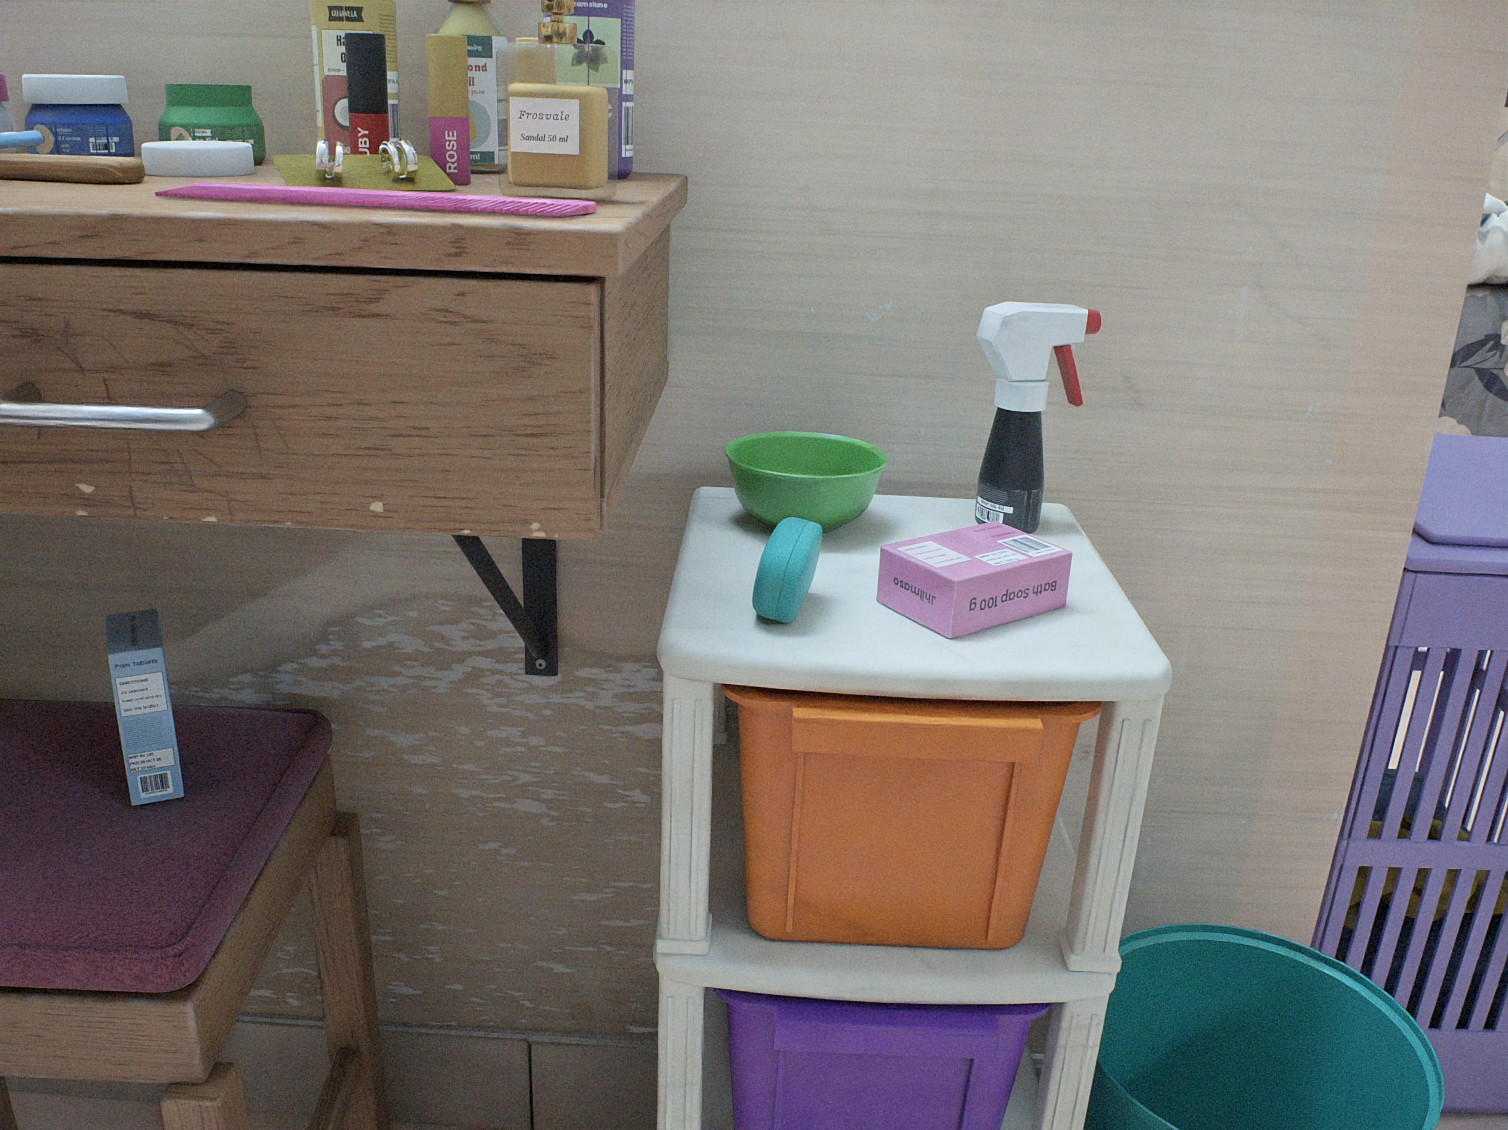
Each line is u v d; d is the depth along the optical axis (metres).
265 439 0.527
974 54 0.775
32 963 0.626
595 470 0.531
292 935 1.023
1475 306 2.604
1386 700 0.966
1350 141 0.788
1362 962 1.108
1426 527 0.966
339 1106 0.911
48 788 0.756
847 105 0.787
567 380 0.515
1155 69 0.775
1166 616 0.907
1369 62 0.770
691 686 0.616
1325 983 0.906
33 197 0.533
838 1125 0.721
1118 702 0.615
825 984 0.663
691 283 0.829
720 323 0.838
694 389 0.854
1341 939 1.122
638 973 1.028
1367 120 0.783
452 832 0.984
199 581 0.912
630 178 0.745
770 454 0.808
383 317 0.507
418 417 0.522
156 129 0.799
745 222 0.814
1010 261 0.820
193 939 0.644
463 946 1.022
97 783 0.763
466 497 0.534
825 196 0.808
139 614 0.755
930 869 0.658
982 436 0.862
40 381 0.519
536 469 0.529
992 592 0.633
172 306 0.507
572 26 0.562
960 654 0.611
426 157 0.648
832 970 0.665
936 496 0.878
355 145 0.654
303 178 0.593
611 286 0.537
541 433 0.523
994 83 0.781
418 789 0.969
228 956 0.697
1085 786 0.958
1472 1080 1.100
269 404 0.521
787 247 0.820
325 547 0.900
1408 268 0.815
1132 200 0.804
